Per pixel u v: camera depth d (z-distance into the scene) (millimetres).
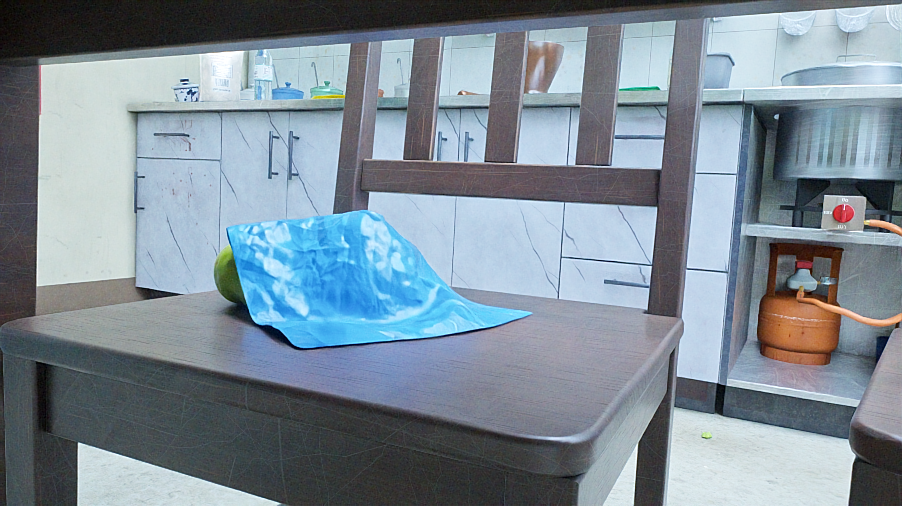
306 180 2359
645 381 442
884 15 2045
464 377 395
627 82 2418
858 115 1667
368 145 833
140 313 532
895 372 466
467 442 315
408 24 325
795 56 2163
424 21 321
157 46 409
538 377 404
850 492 353
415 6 323
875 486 345
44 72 2424
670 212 660
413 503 353
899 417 362
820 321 1918
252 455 398
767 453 1551
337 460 372
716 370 1755
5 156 510
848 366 1956
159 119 2694
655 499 684
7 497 492
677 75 665
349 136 822
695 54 659
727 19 2251
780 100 1616
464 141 2060
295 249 559
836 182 1907
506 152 749
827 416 1693
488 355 453
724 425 1735
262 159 2449
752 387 1716
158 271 2749
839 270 1952
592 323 591
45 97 2435
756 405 1770
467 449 315
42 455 479
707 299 1755
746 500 1295
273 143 2420
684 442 1595
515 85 748
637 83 2401
